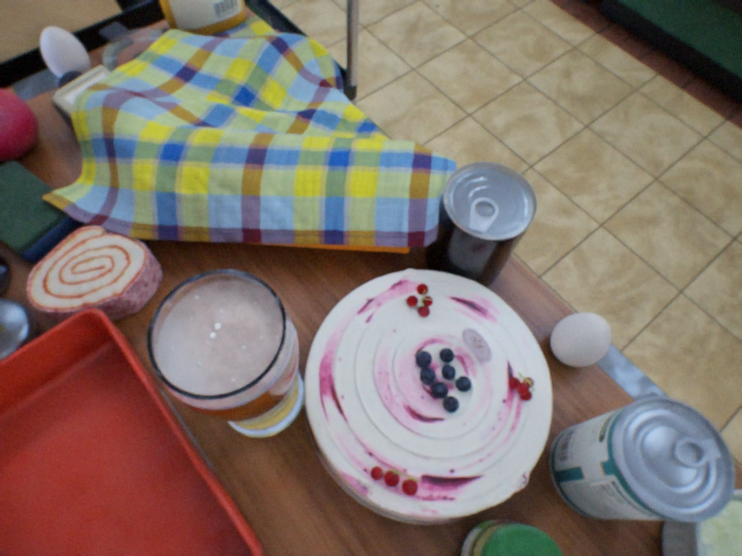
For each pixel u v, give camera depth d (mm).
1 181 470
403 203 425
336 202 425
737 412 1297
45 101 562
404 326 396
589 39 1974
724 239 1549
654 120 1778
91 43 652
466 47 1932
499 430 362
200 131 447
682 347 1377
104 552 356
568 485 365
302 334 441
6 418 396
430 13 2022
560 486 379
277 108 547
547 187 1624
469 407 368
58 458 384
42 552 355
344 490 382
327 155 433
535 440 364
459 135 1718
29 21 571
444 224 395
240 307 293
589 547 369
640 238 1542
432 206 420
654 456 299
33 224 449
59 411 400
